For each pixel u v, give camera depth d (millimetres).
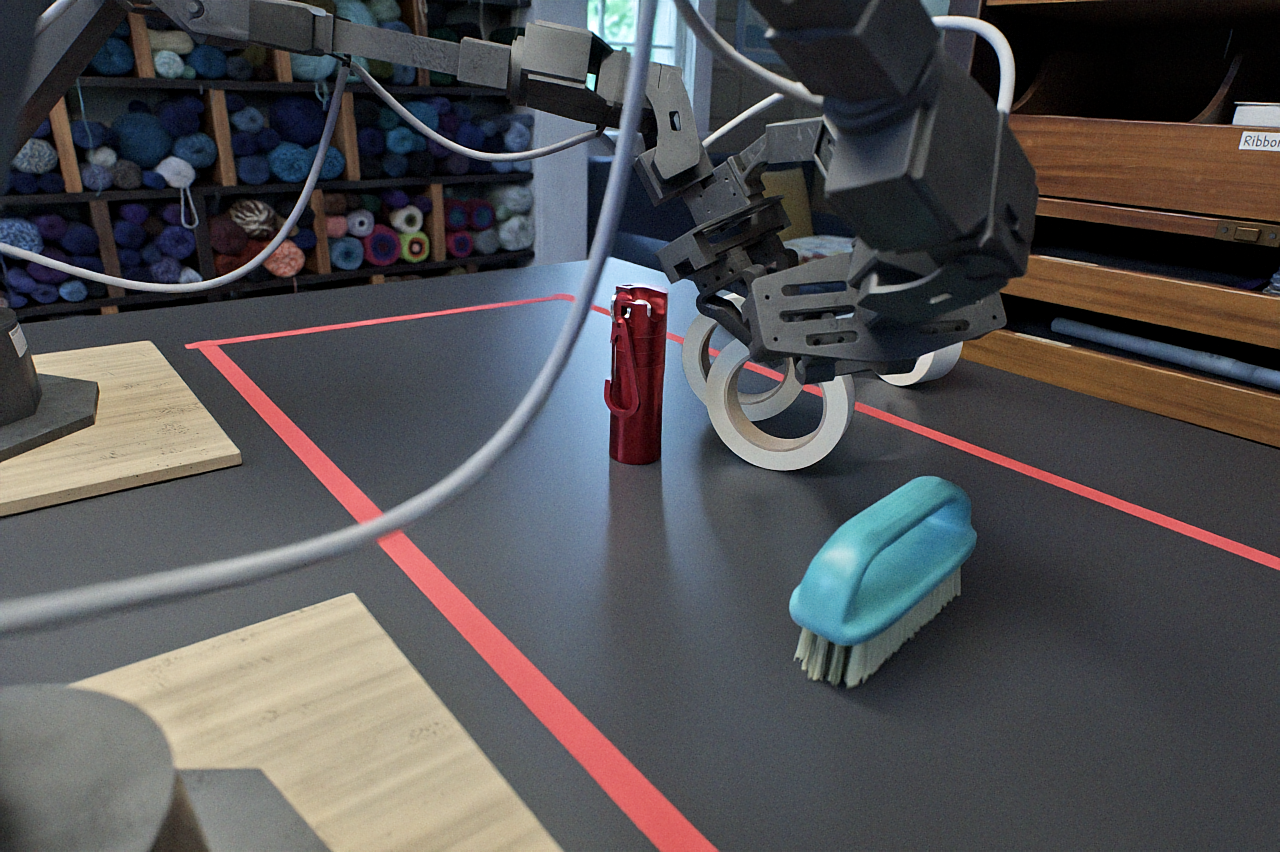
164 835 222
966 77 321
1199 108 1287
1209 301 938
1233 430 948
